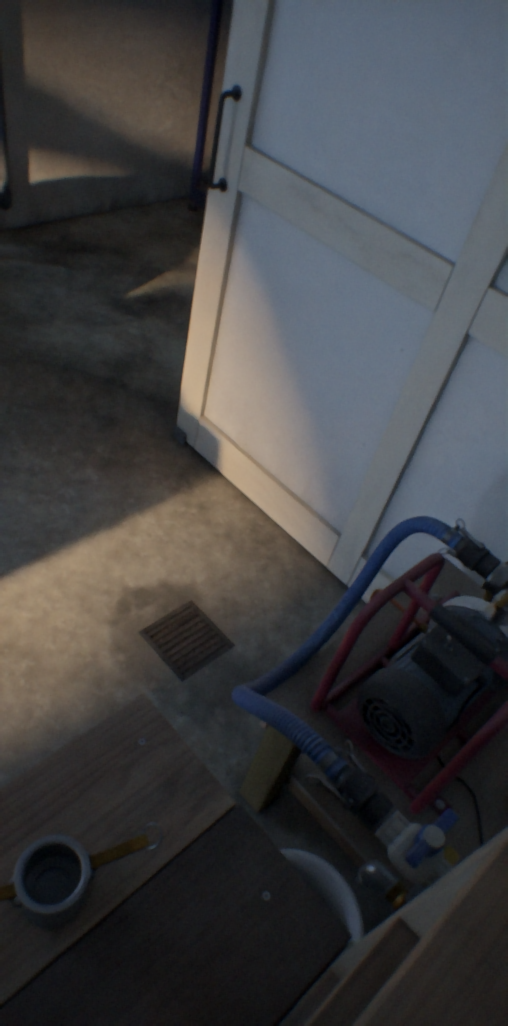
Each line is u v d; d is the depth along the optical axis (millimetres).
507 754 1369
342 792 931
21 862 636
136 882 711
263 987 668
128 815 754
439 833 858
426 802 1163
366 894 1575
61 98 3143
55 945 661
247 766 1732
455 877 461
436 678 1200
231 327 2104
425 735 1160
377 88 1450
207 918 700
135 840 667
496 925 360
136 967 661
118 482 2330
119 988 647
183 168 3857
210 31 3277
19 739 1677
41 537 2112
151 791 776
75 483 2292
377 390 1787
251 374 2126
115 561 2099
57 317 2933
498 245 1378
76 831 734
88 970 652
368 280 1666
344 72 1490
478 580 1802
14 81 2960
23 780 760
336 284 1742
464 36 1285
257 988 666
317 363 1903
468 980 340
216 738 1768
